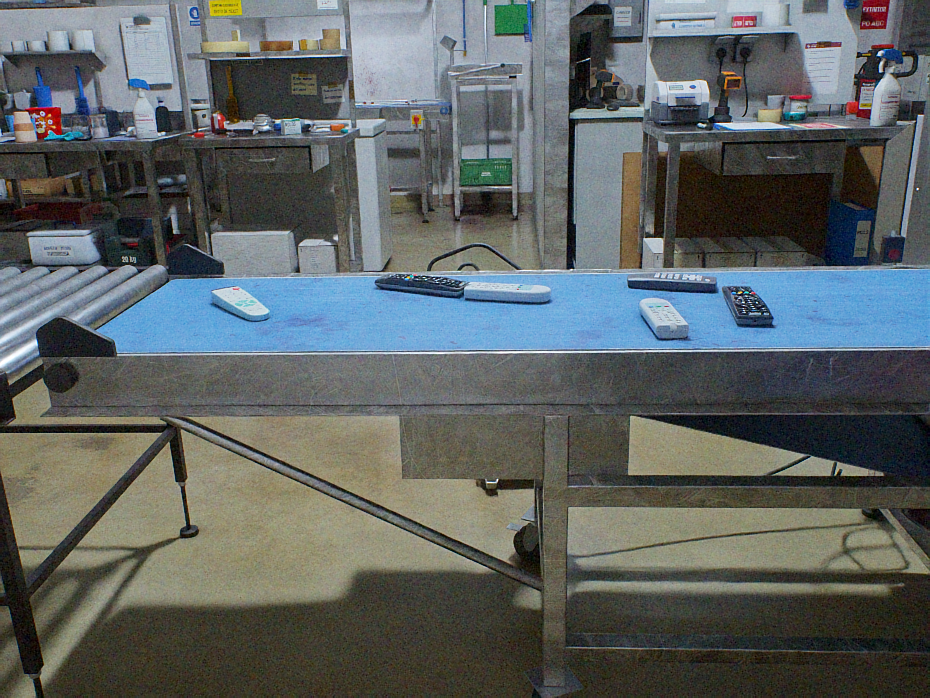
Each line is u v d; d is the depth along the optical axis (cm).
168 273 202.0
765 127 322.4
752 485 134.9
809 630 182.7
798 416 156.0
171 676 174.4
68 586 205.6
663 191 391.6
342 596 198.6
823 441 146.5
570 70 456.5
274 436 284.3
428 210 692.1
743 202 391.1
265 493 247.0
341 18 674.8
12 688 172.5
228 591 201.7
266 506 239.7
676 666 173.1
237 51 404.9
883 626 183.4
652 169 376.0
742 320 143.9
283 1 416.8
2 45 438.4
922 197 191.9
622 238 399.0
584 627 185.5
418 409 135.4
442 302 163.2
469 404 136.6
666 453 264.5
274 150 396.0
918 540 174.3
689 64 366.0
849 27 357.9
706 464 256.8
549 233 449.8
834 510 229.5
